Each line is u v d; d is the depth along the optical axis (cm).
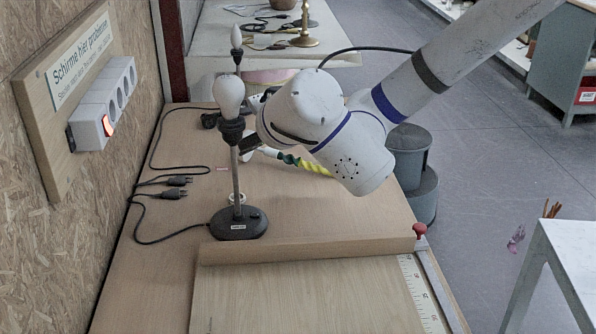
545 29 329.8
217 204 109.4
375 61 429.4
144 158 129.4
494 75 402.9
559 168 276.1
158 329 79.4
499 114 337.5
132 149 117.2
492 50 77.9
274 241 90.0
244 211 103.7
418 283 87.1
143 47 133.9
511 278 200.6
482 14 75.5
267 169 122.4
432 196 219.5
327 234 100.7
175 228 102.0
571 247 109.7
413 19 554.5
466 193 253.9
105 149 96.1
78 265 78.8
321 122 76.7
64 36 74.6
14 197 58.9
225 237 97.5
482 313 184.5
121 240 98.5
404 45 470.1
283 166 123.7
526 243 219.7
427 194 216.3
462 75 81.9
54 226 70.2
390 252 93.1
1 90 56.9
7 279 56.2
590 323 91.6
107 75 88.1
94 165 89.1
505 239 222.1
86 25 82.7
